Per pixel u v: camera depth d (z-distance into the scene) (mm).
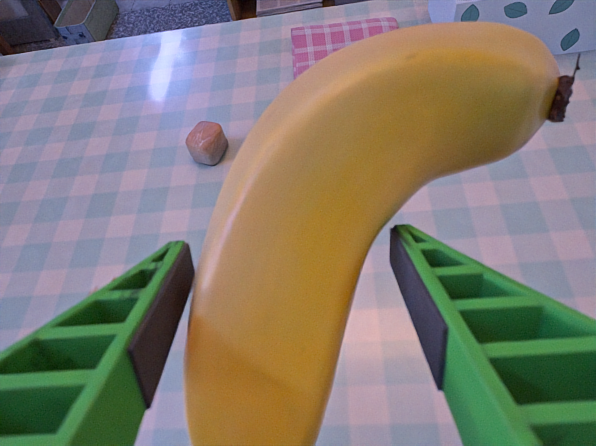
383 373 292
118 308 85
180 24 1999
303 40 488
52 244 401
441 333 69
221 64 514
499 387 55
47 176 454
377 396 285
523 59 97
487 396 55
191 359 87
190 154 422
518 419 50
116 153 457
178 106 484
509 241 331
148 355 76
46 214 424
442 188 367
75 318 80
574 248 320
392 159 94
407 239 98
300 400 88
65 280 376
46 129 498
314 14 541
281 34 529
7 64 592
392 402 281
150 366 77
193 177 420
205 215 392
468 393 61
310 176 89
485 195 357
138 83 520
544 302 71
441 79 93
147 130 469
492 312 72
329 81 91
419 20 501
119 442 65
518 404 65
